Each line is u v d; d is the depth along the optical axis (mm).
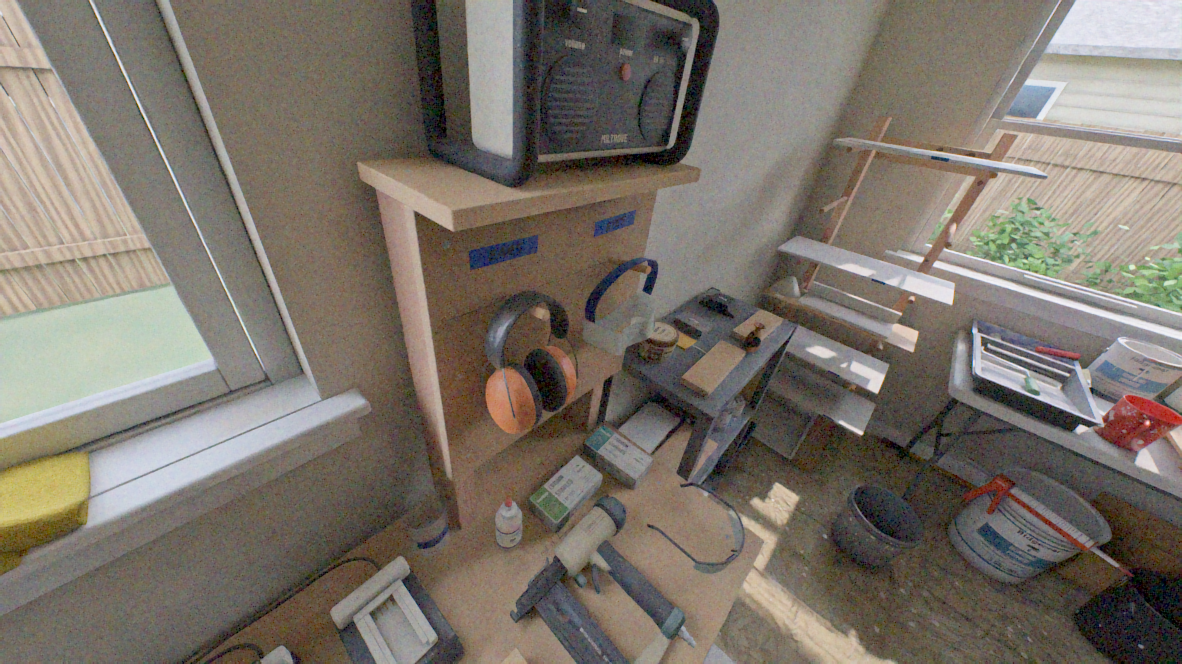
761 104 1096
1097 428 1195
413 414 648
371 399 573
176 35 312
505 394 465
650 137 485
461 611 596
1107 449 1138
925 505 1779
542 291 535
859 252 1906
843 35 1327
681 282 1244
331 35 360
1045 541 1355
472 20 345
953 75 1493
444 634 533
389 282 512
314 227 420
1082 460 1618
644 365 994
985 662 1282
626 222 610
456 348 464
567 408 937
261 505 519
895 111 1641
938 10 1461
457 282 422
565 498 733
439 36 426
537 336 572
